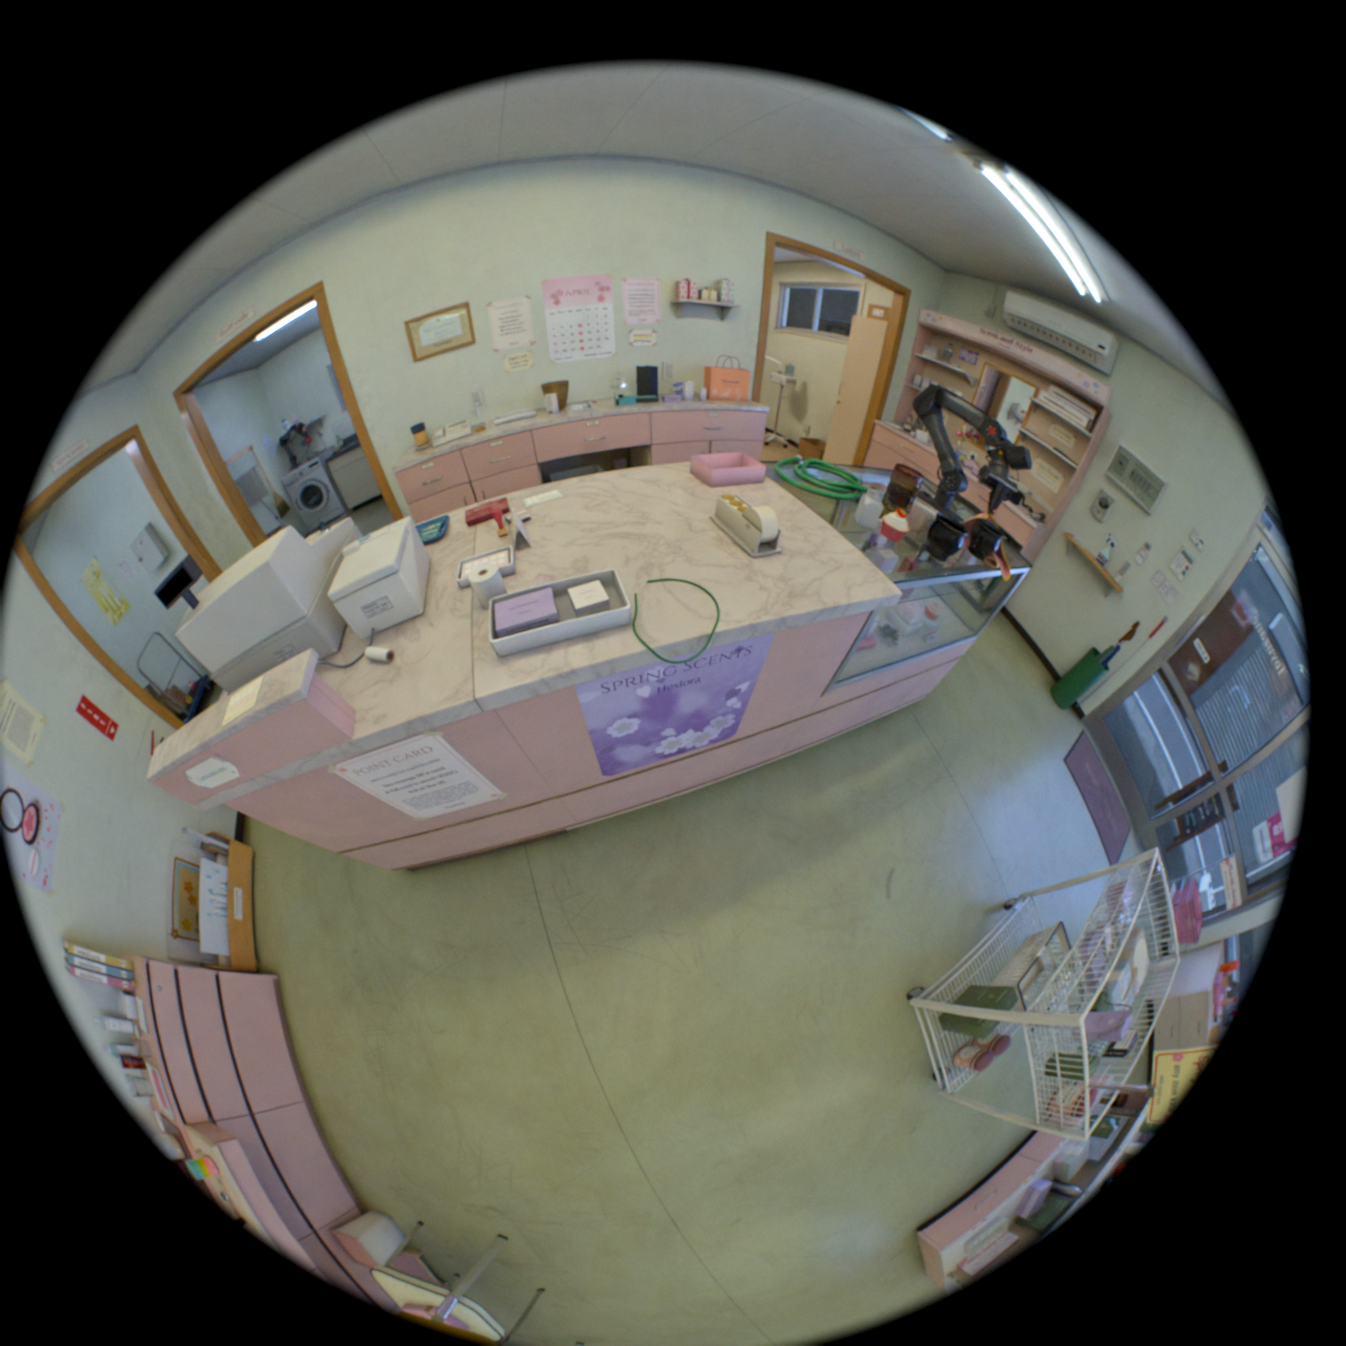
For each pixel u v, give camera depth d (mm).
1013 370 863
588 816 1122
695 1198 468
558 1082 765
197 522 836
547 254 748
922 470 1850
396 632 527
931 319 1036
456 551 649
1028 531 1269
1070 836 1052
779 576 576
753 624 515
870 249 700
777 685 795
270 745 347
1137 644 862
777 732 1053
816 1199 390
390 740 449
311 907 1002
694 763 1027
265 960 806
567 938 1051
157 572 799
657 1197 477
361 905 1046
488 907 1095
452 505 1497
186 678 1478
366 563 453
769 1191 457
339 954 918
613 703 638
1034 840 1088
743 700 796
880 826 1222
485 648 496
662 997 945
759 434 1657
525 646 482
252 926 859
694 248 834
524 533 627
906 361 1491
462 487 1442
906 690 1224
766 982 956
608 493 752
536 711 584
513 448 1379
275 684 315
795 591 555
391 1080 663
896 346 1378
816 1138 584
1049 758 1310
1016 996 506
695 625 511
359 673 482
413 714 438
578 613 495
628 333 1267
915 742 1410
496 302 911
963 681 1599
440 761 602
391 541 482
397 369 1004
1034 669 1667
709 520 676
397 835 811
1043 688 1580
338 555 526
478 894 1118
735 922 1075
